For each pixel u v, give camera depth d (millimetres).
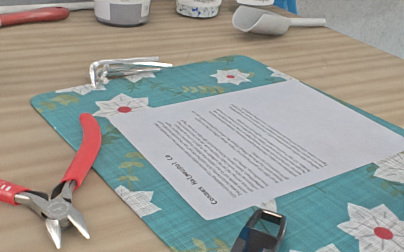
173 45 572
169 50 555
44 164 329
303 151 366
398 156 372
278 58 560
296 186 324
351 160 360
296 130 396
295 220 292
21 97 417
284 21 611
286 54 575
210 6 675
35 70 473
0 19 575
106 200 299
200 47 573
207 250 263
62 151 345
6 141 351
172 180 318
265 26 595
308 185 326
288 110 429
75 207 290
